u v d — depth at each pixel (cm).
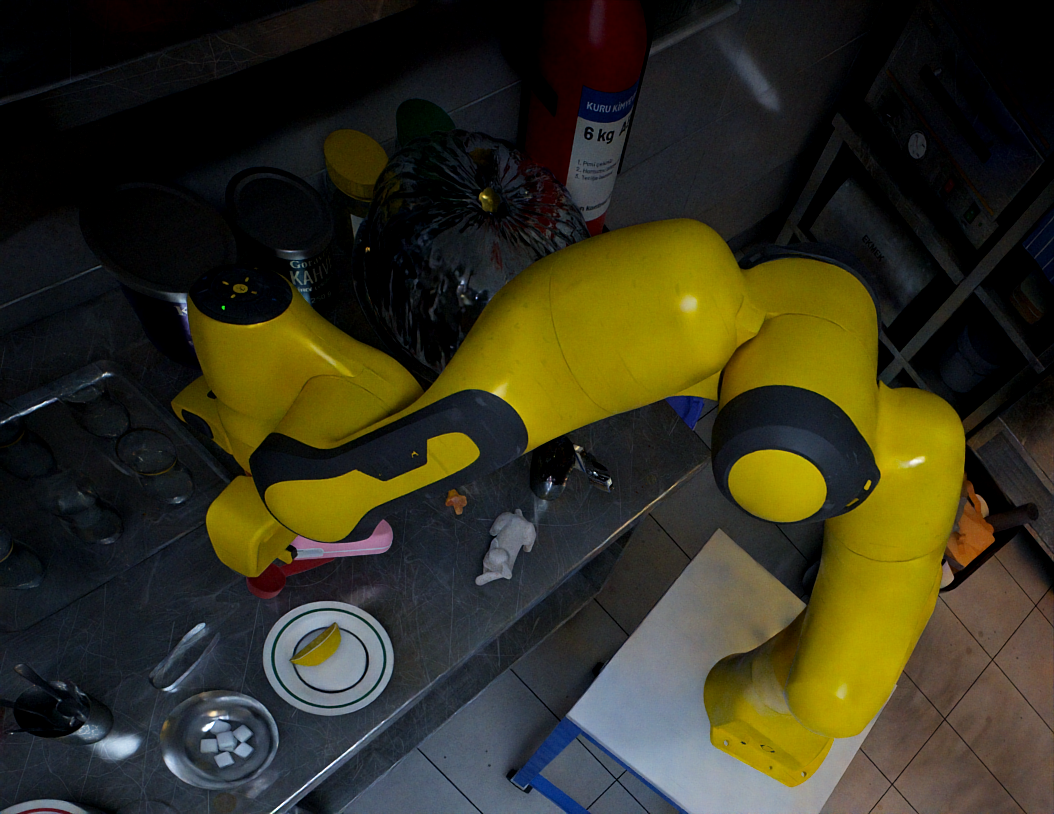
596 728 102.6
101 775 82.5
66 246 85.0
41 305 88.1
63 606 82.5
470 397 50.5
